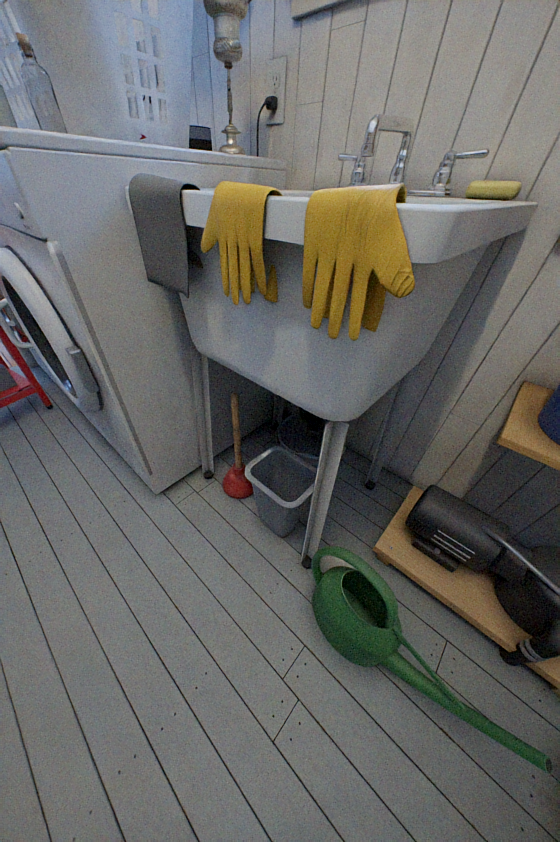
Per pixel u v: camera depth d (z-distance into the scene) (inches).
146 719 23.35
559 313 23.56
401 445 40.81
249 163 25.97
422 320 17.62
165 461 37.16
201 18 31.46
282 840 19.22
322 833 19.48
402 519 35.24
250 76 30.98
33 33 17.21
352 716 23.83
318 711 24.00
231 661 26.34
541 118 19.59
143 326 26.09
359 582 28.58
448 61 21.16
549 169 20.39
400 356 18.54
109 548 34.05
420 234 9.34
